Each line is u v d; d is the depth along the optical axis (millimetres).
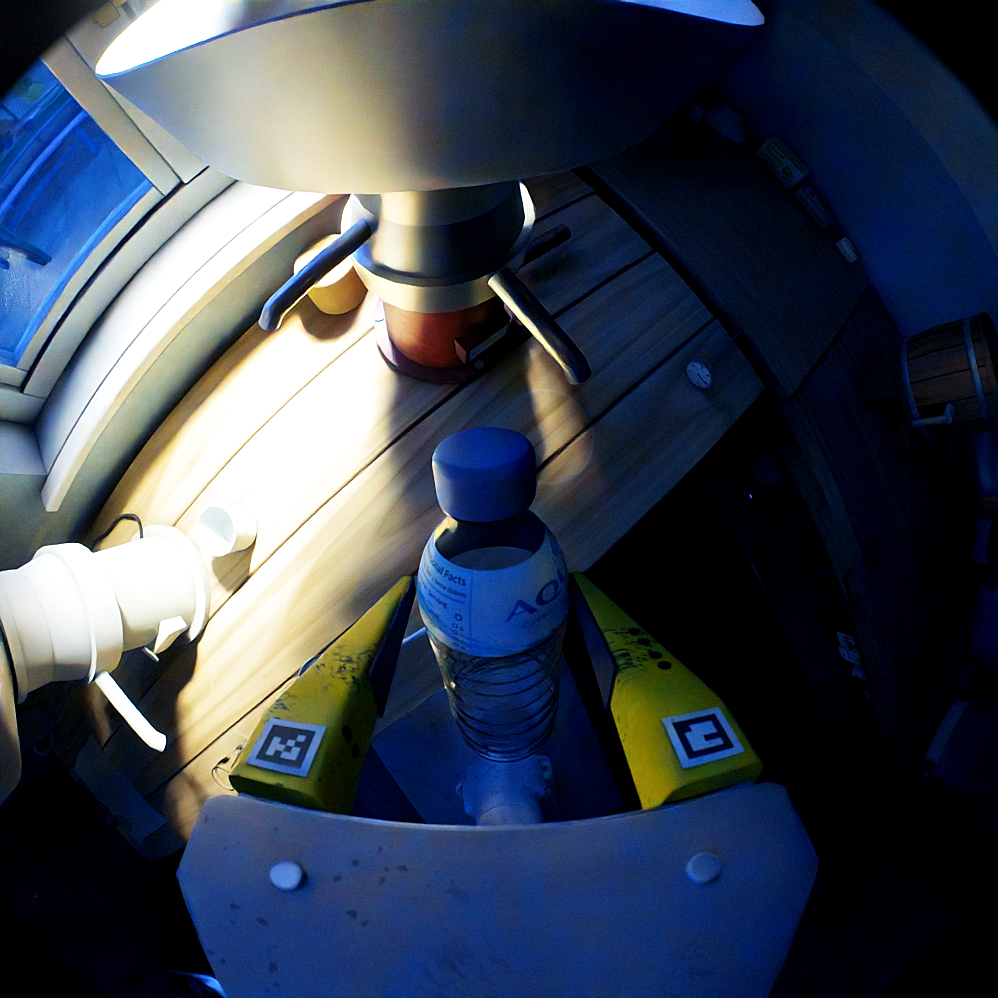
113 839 886
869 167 363
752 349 555
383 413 502
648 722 75
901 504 580
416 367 489
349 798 70
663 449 529
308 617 496
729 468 1146
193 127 61
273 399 490
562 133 91
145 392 419
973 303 325
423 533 507
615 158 526
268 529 491
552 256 517
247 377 487
